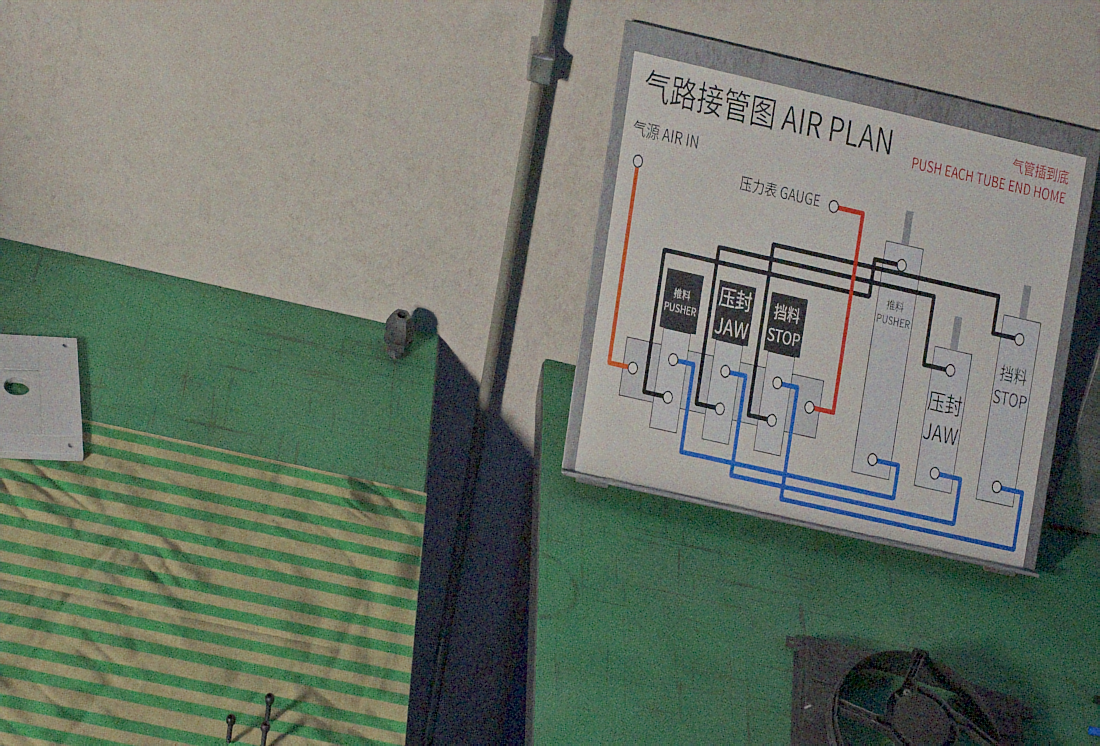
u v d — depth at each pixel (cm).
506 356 210.6
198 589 176.5
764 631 188.3
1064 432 213.6
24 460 183.2
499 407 213.1
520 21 195.6
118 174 202.6
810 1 194.4
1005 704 185.1
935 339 198.3
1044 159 198.0
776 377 197.3
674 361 196.5
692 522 197.0
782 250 196.6
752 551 195.8
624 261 195.5
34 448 183.5
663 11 195.0
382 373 203.0
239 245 205.7
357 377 201.7
